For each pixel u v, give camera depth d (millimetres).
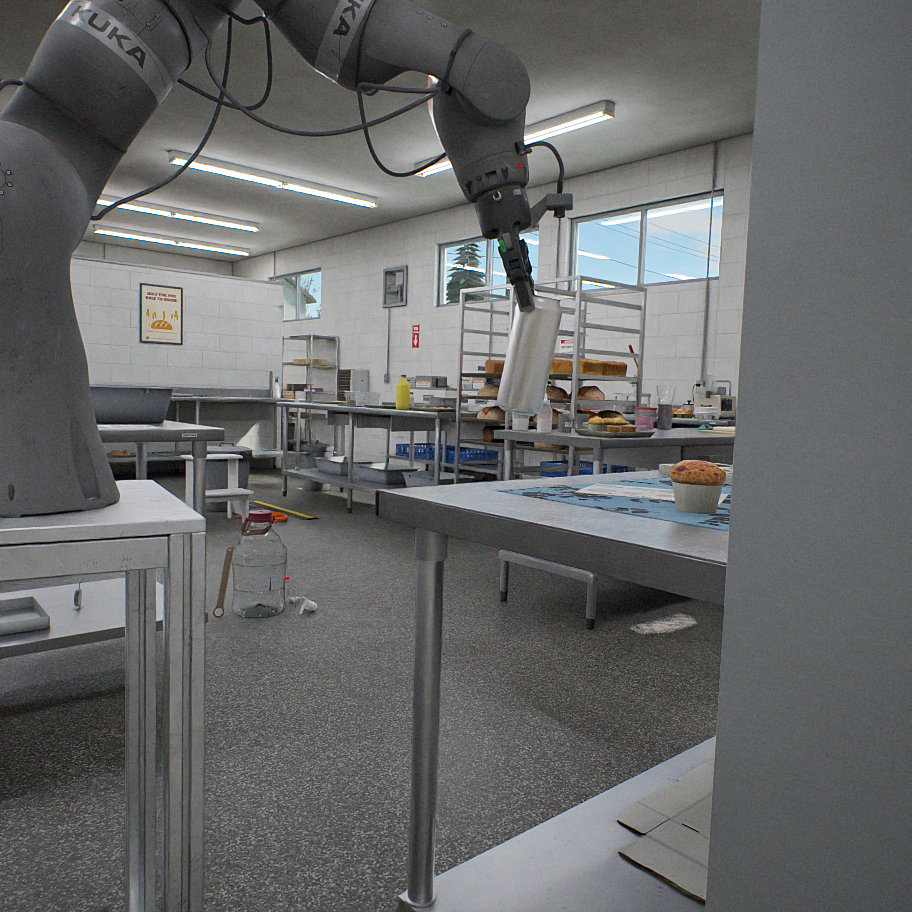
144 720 1181
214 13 992
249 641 3094
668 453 3783
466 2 4417
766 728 506
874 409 450
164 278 8571
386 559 4674
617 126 6353
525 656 3028
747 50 4899
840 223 461
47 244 838
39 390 862
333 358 11505
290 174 8128
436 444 5434
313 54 986
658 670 2923
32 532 776
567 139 6718
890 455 444
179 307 8703
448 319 9443
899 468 440
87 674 2690
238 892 1562
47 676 2659
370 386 10776
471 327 9124
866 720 458
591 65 5200
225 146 7247
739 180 6488
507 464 3768
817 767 481
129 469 8487
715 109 5909
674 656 3089
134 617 1154
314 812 1866
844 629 466
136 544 829
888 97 439
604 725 2417
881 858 453
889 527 445
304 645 3069
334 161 7607
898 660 443
